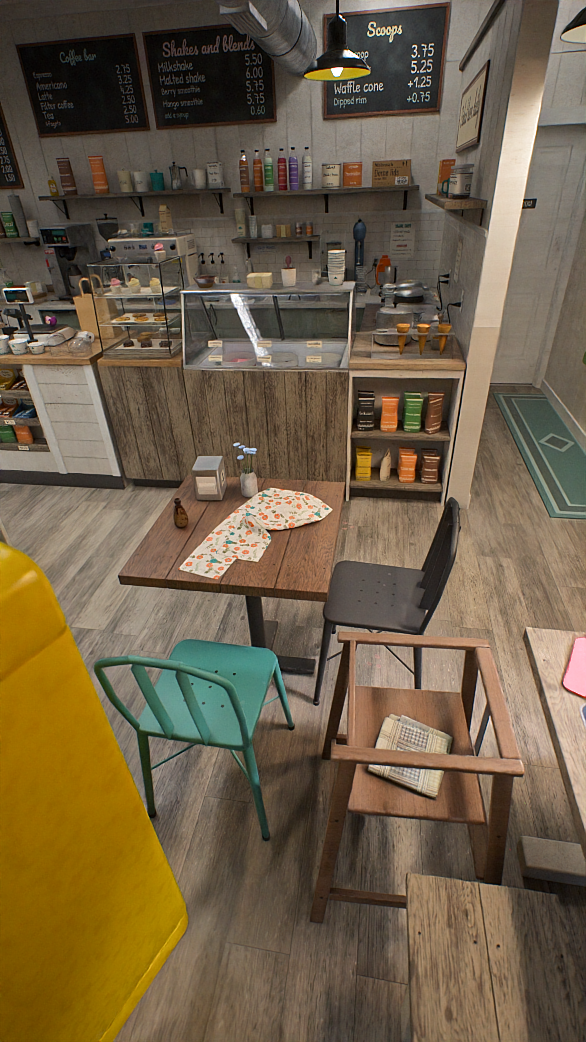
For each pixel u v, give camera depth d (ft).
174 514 5.685
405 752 3.515
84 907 3.269
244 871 5.031
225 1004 4.216
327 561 5.171
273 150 13.799
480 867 4.183
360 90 12.777
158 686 5.127
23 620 2.331
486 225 7.901
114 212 15.310
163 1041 4.046
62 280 15.635
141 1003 4.241
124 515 10.679
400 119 12.994
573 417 13.290
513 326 15.536
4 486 11.957
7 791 2.509
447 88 12.514
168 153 14.233
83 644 7.655
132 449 10.916
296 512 5.932
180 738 4.648
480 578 8.573
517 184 7.260
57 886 2.999
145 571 5.147
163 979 4.365
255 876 4.991
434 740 4.285
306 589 4.825
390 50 12.271
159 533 5.710
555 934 3.335
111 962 3.706
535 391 15.879
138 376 9.931
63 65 13.473
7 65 13.697
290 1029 4.076
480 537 9.549
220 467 6.151
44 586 2.396
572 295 13.922
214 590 5.009
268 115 13.362
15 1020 2.996
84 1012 3.582
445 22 11.833
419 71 12.398
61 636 2.546
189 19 12.572
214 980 4.346
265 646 6.945
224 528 5.730
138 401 10.240
